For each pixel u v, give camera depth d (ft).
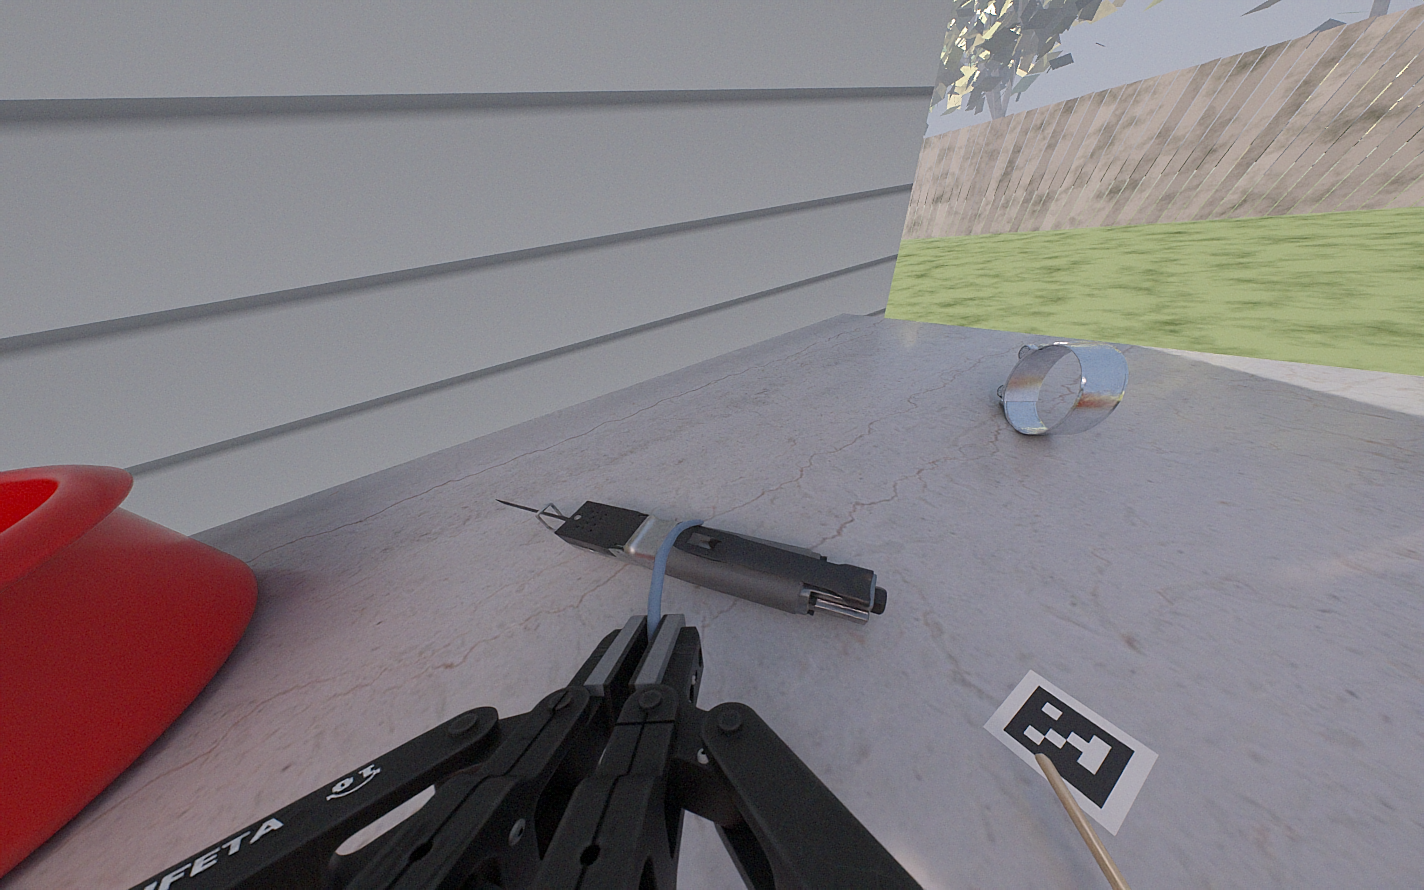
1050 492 0.758
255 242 0.992
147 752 0.579
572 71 1.113
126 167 0.827
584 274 1.497
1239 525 0.632
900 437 1.005
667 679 0.279
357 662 0.660
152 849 0.472
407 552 0.900
